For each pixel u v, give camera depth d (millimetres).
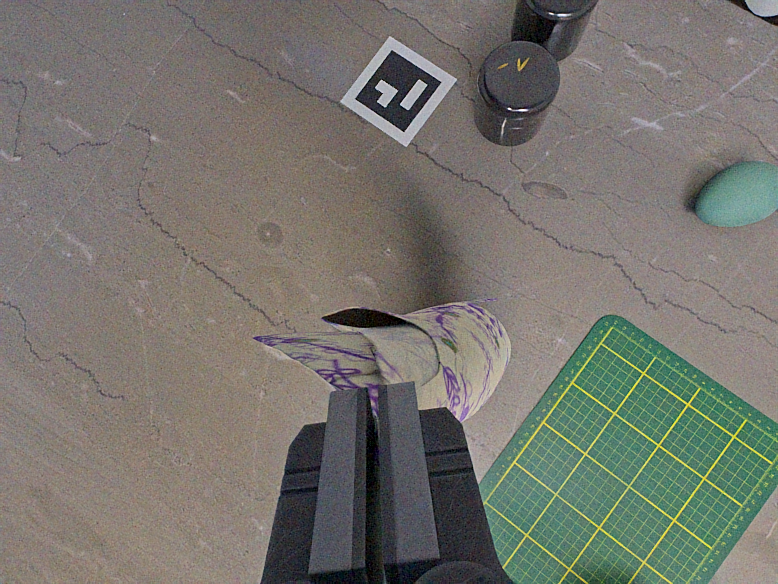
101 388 559
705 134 511
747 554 463
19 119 613
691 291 496
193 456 537
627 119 523
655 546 471
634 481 480
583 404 493
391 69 561
